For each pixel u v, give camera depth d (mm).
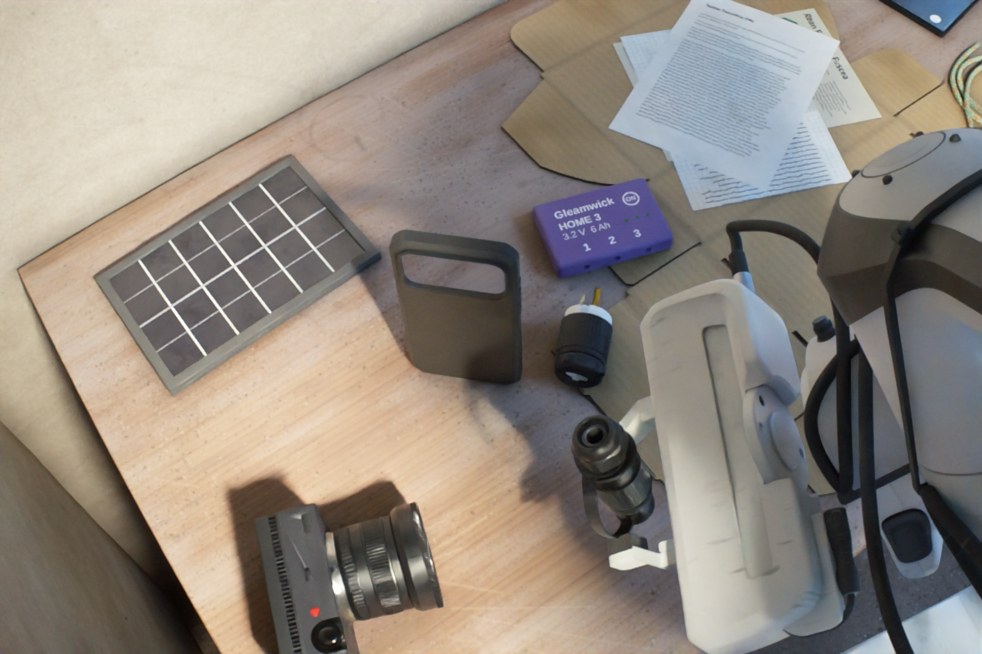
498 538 733
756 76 936
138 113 848
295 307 829
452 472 761
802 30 966
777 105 917
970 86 924
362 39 943
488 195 887
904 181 359
